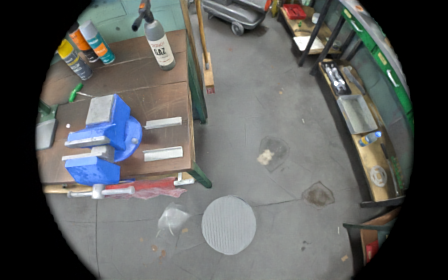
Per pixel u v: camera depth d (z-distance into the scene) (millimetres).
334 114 1574
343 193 1290
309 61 1849
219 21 2168
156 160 510
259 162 1412
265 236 1195
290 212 1254
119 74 655
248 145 1473
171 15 688
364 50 1394
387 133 1270
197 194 1324
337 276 1047
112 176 410
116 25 675
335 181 1330
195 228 1228
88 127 440
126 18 657
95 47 596
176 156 510
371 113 1347
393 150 1209
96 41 578
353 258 1088
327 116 1567
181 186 1351
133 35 741
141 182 582
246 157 1432
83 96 620
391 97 1200
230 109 1620
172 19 706
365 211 1223
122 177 500
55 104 614
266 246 1167
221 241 897
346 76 1509
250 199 1300
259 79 1754
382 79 1262
